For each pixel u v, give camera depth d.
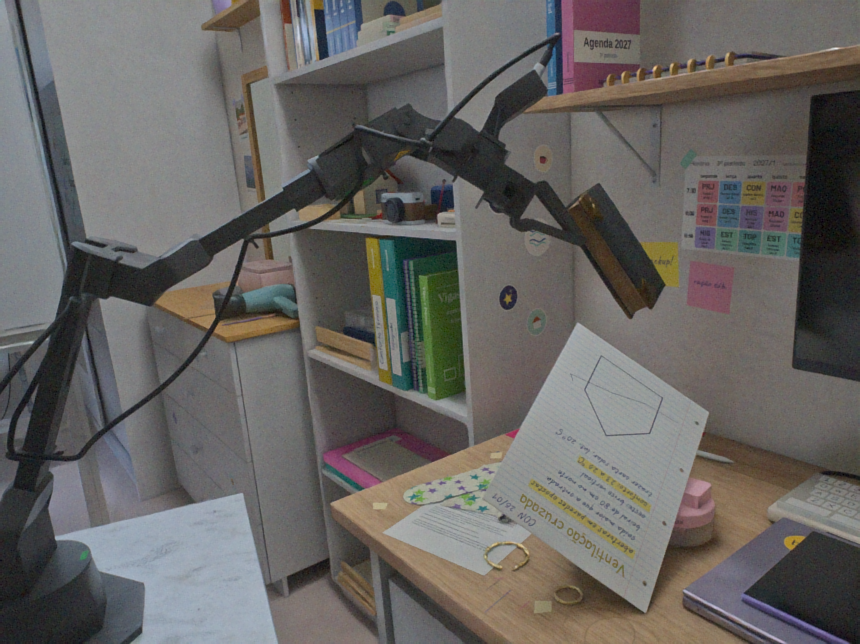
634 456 0.796
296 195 0.647
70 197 2.662
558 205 0.642
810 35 0.871
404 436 1.874
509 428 1.251
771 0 0.901
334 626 1.808
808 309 0.777
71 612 0.676
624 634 0.669
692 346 1.112
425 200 1.542
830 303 0.756
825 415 0.958
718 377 1.085
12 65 1.623
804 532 0.781
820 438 0.971
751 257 0.998
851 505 0.814
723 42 0.965
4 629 0.641
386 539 0.870
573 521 0.724
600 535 0.726
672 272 1.113
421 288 1.259
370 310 1.831
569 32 0.928
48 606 0.656
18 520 0.640
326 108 1.656
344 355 1.634
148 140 2.400
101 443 3.214
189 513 0.959
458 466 1.061
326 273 1.731
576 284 1.292
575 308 1.308
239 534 0.893
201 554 0.852
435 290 1.255
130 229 2.413
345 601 1.909
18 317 1.718
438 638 0.897
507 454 0.742
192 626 0.717
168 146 2.444
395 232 1.274
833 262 0.744
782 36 0.899
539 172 1.190
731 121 0.980
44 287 1.741
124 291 0.612
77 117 2.256
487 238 1.141
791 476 0.952
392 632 1.017
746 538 0.813
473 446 1.130
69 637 0.675
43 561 0.699
